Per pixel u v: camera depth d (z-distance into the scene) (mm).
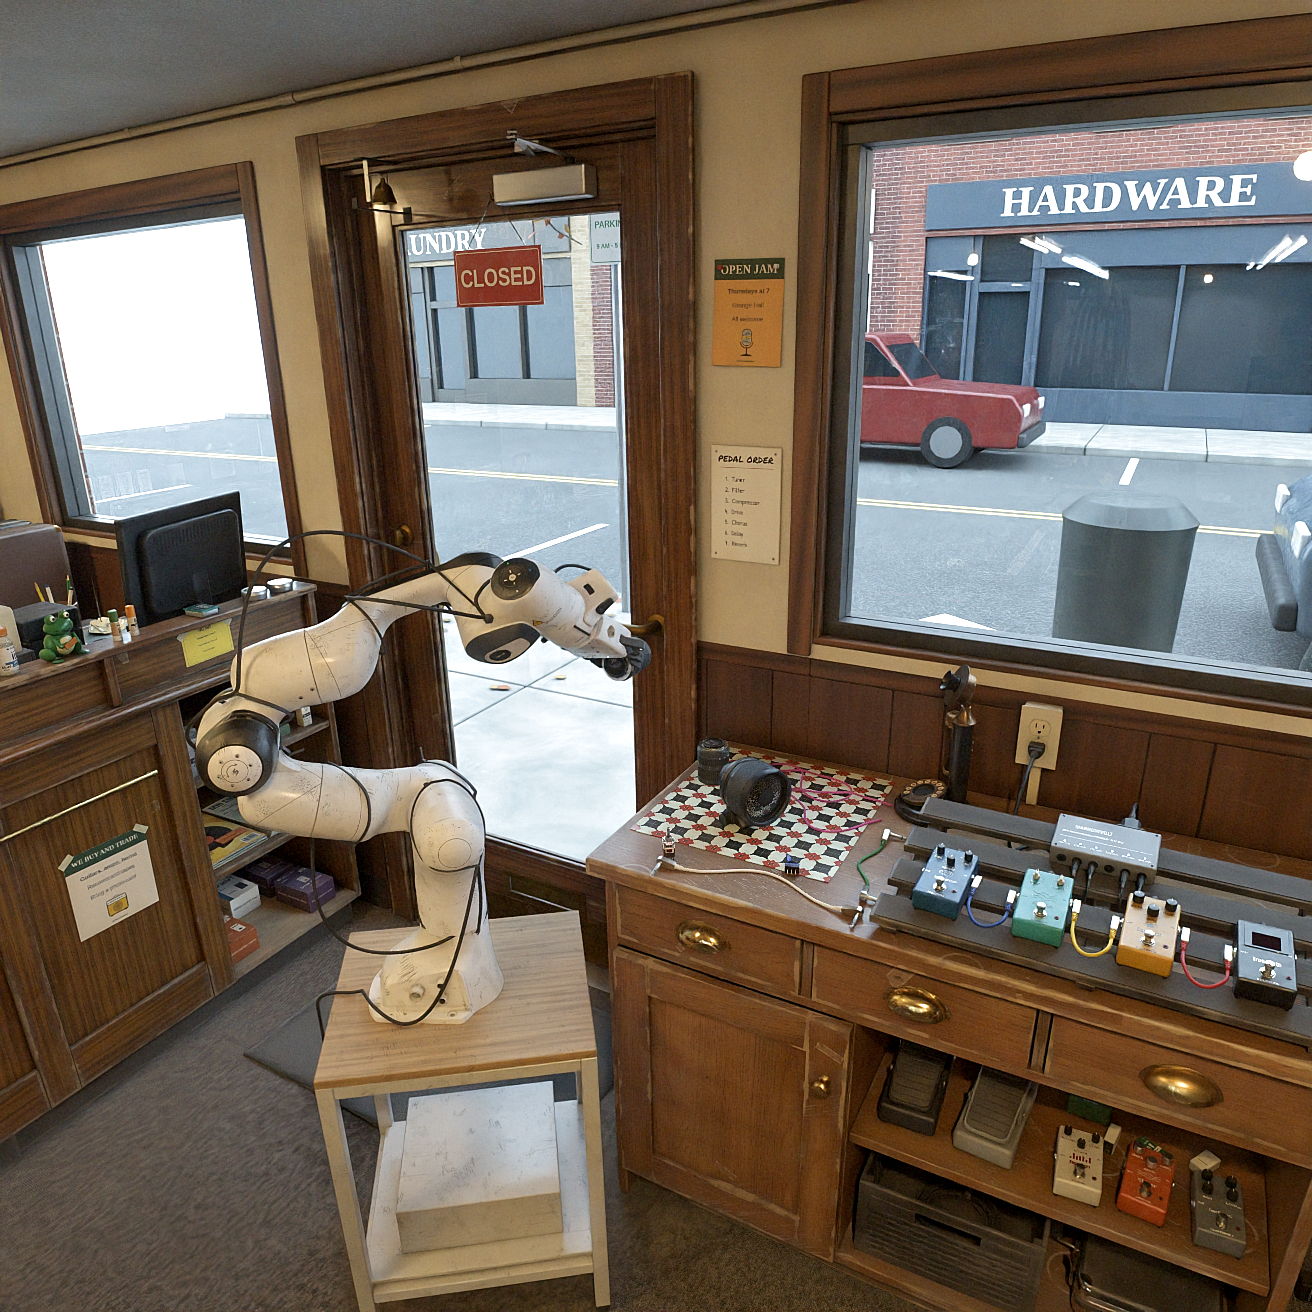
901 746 1853
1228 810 1588
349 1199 1470
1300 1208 1210
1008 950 1299
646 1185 1900
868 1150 1753
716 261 1734
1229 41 1267
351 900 2720
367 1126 2052
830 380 1714
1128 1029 1219
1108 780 1674
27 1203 1860
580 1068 1452
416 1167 1655
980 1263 1533
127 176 2440
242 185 2237
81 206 2552
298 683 1277
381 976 1536
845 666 1858
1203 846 1596
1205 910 1324
